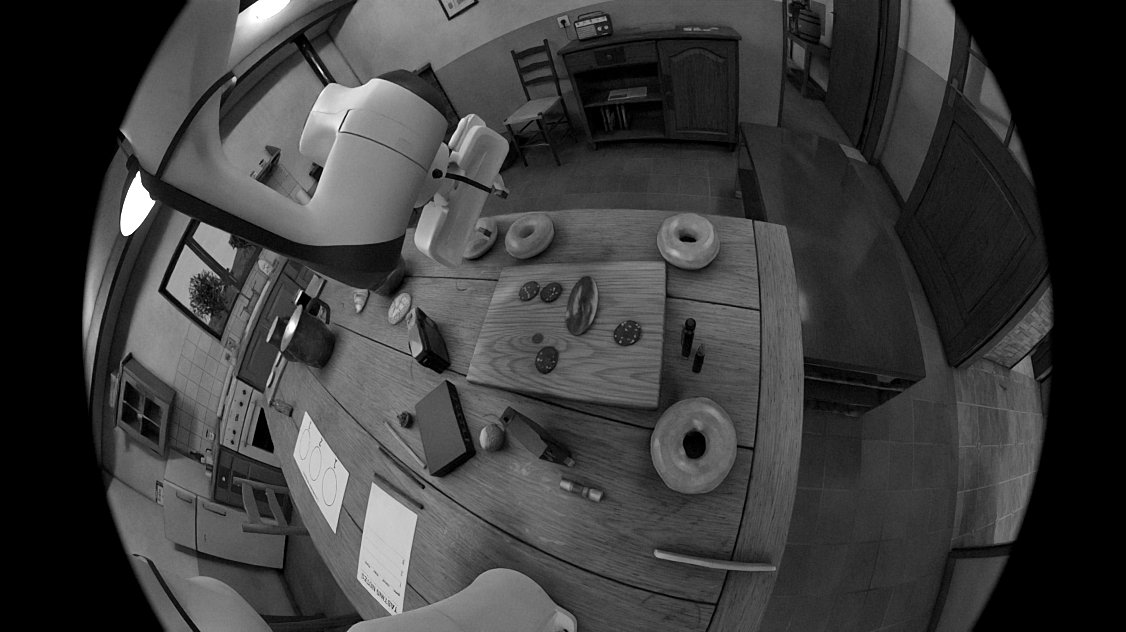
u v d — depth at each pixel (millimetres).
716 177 1495
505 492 343
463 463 380
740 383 309
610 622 230
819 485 684
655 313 371
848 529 544
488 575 276
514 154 2297
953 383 427
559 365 382
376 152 148
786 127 1548
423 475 390
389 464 420
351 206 152
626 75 1603
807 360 557
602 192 1726
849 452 673
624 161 1825
